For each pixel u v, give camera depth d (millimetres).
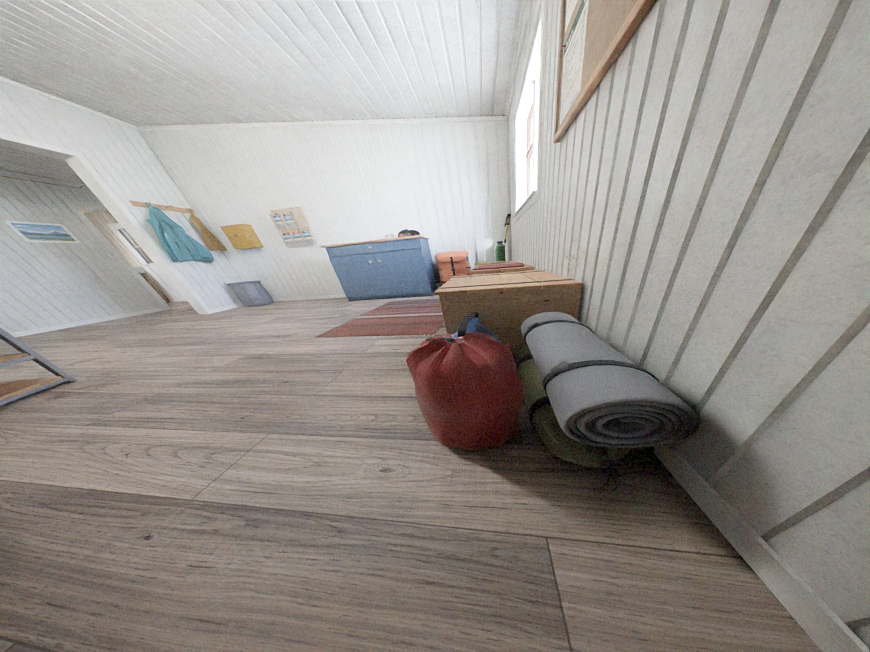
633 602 308
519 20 1264
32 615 347
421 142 2321
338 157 2478
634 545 365
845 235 222
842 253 225
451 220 2690
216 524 451
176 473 578
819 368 252
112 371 1304
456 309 899
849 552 239
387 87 1822
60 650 311
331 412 764
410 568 361
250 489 518
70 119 2121
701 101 348
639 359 552
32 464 652
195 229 2975
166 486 544
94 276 3169
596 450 433
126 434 746
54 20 1339
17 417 907
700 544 359
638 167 496
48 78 1822
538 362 543
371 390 874
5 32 1427
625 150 533
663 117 427
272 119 2318
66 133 2093
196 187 2814
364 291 2881
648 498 429
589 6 601
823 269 239
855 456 229
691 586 317
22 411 950
